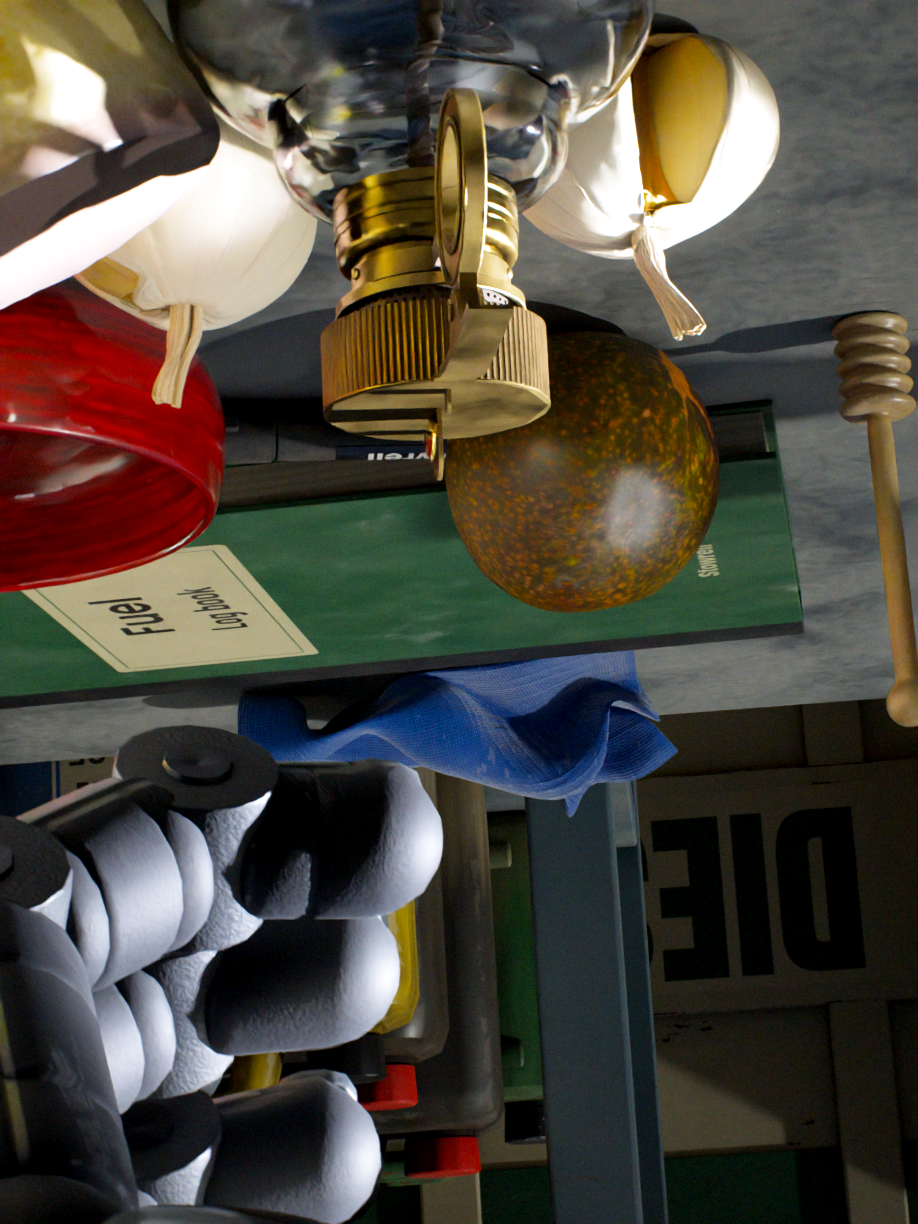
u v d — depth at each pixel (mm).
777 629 1019
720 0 580
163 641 983
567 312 748
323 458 803
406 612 965
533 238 698
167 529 735
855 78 620
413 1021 1729
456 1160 1962
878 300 754
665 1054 2860
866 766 2903
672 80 588
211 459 683
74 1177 208
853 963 2854
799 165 664
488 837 2172
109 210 536
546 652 1031
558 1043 1280
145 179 528
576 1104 1273
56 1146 209
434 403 501
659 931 2878
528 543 718
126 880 248
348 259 510
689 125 582
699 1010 2855
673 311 582
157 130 502
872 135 650
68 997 228
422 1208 2830
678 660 1133
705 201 583
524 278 723
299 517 850
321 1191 281
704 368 798
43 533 762
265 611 952
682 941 2873
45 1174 207
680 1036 2863
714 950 2869
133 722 1182
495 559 729
